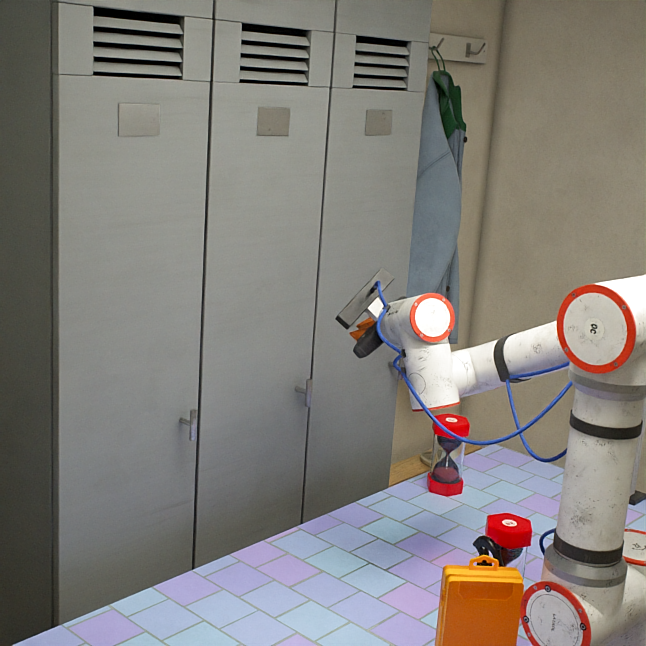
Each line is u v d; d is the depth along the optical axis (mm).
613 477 1313
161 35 1725
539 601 1387
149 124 1582
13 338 1635
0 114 1564
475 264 3286
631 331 1227
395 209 2104
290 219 1873
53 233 1514
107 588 1736
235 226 1772
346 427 2145
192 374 1774
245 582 1722
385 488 2307
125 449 1696
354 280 2055
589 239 3005
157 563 1813
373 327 1753
